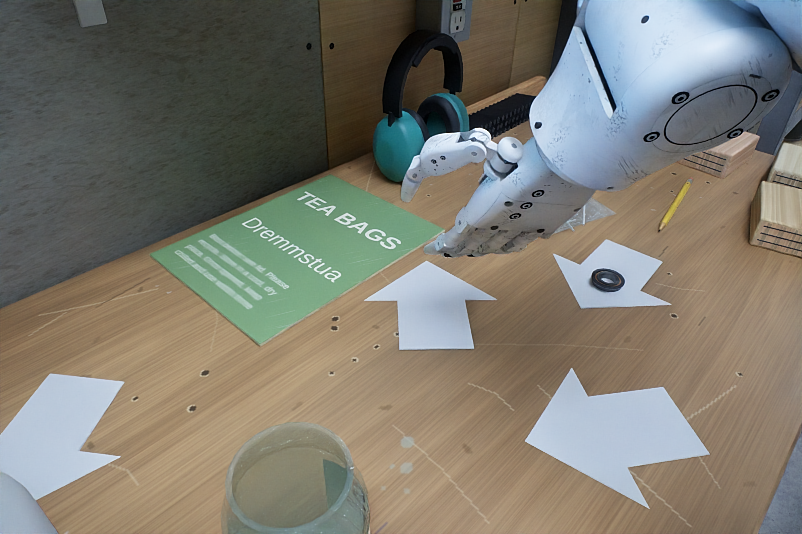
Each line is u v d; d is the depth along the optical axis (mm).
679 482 405
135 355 497
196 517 377
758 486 403
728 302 573
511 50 1029
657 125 262
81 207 573
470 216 404
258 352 503
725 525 379
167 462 410
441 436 434
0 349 499
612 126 279
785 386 482
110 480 397
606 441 432
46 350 499
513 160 355
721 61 232
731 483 405
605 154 295
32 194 533
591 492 398
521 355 507
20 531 190
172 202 649
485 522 378
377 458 417
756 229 649
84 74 522
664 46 246
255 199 738
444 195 742
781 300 578
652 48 250
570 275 604
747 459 421
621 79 268
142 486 394
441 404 460
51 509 378
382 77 814
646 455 422
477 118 891
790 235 633
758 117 266
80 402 451
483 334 528
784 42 237
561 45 1122
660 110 252
